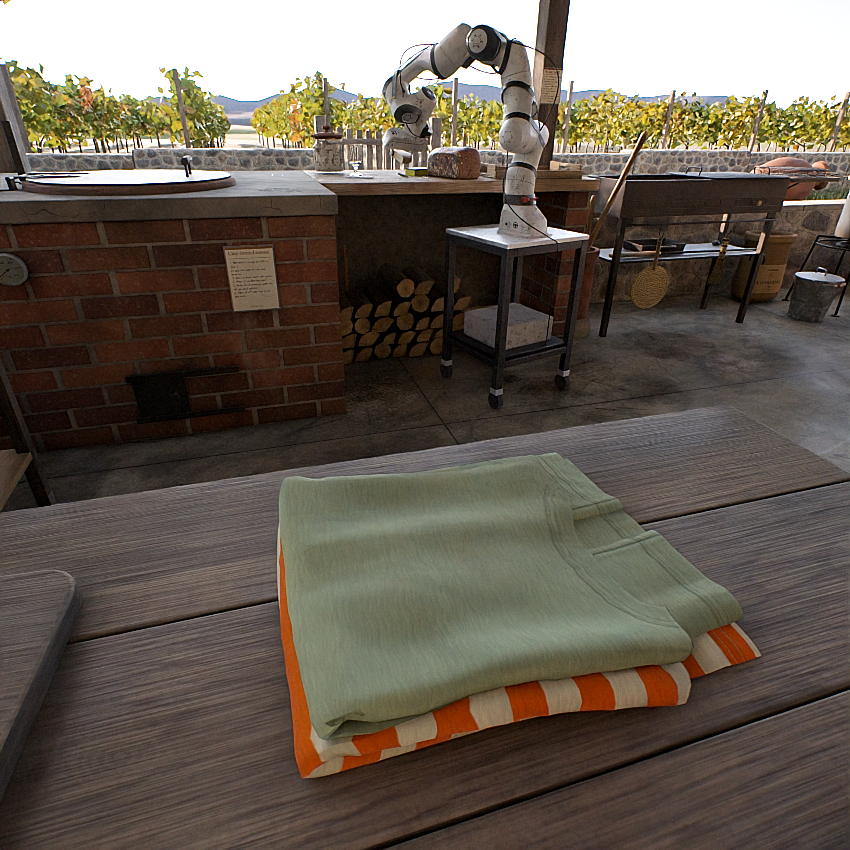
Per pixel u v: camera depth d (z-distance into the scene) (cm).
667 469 46.1
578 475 43.6
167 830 22.1
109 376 184.3
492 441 49.9
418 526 34.6
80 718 26.2
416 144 234.6
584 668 25.8
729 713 26.8
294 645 27.2
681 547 37.4
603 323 298.3
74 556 36.0
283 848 21.6
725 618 30.9
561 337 280.4
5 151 238.9
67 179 176.2
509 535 35.4
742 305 322.3
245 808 22.8
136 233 167.3
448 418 215.5
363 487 37.9
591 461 47.0
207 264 177.1
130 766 24.3
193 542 37.3
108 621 31.3
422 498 38.6
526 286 296.3
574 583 32.3
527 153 201.2
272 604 32.6
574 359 272.5
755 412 223.1
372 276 303.7
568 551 35.6
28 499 166.1
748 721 26.7
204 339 187.7
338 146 248.0
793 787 23.8
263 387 202.0
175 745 25.1
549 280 271.8
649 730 26.0
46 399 181.7
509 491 39.7
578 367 263.4
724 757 24.9
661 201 273.1
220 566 35.3
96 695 27.3
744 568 35.7
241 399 201.6
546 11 277.2
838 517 40.5
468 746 25.2
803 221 380.4
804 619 32.0
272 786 23.6
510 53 186.4
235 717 26.3
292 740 25.4
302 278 187.8
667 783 23.9
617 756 24.9
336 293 193.5
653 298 290.4
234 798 23.2
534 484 40.5
